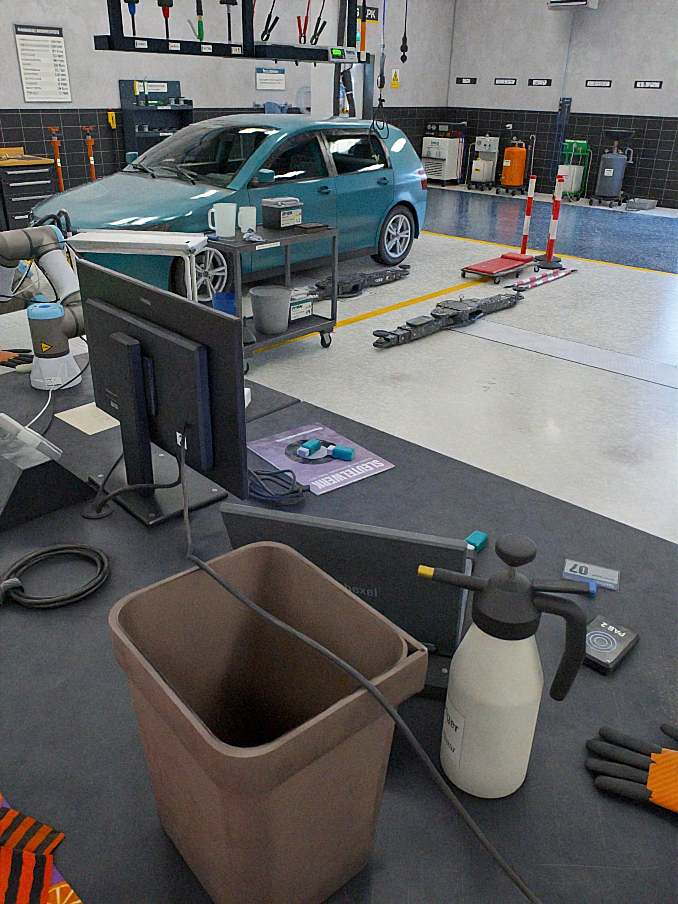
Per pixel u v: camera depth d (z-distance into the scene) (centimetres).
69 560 124.7
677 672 104.2
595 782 86.1
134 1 389.6
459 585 78.1
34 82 848.2
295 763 58.2
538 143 1340.9
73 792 84.3
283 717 88.4
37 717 94.0
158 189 602.5
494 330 584.3
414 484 151.4
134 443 137.6
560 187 761.6
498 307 632.7
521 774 84.7
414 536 84.8
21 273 213.5
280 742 56.2
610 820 82.8
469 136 1427.0
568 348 548.1
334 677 77.7
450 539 84.2
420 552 85.9
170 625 75.6
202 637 79.0
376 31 1233.5
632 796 84.1
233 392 118.7
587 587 74.2
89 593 116.0
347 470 155.3
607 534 136.1
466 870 77.1
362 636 72.0
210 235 457.4
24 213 819.3
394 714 60.8
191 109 987.6
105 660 103.5
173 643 76.6
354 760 65.6
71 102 888.6
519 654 77.2
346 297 663.6
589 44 1230.1
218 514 139.1
